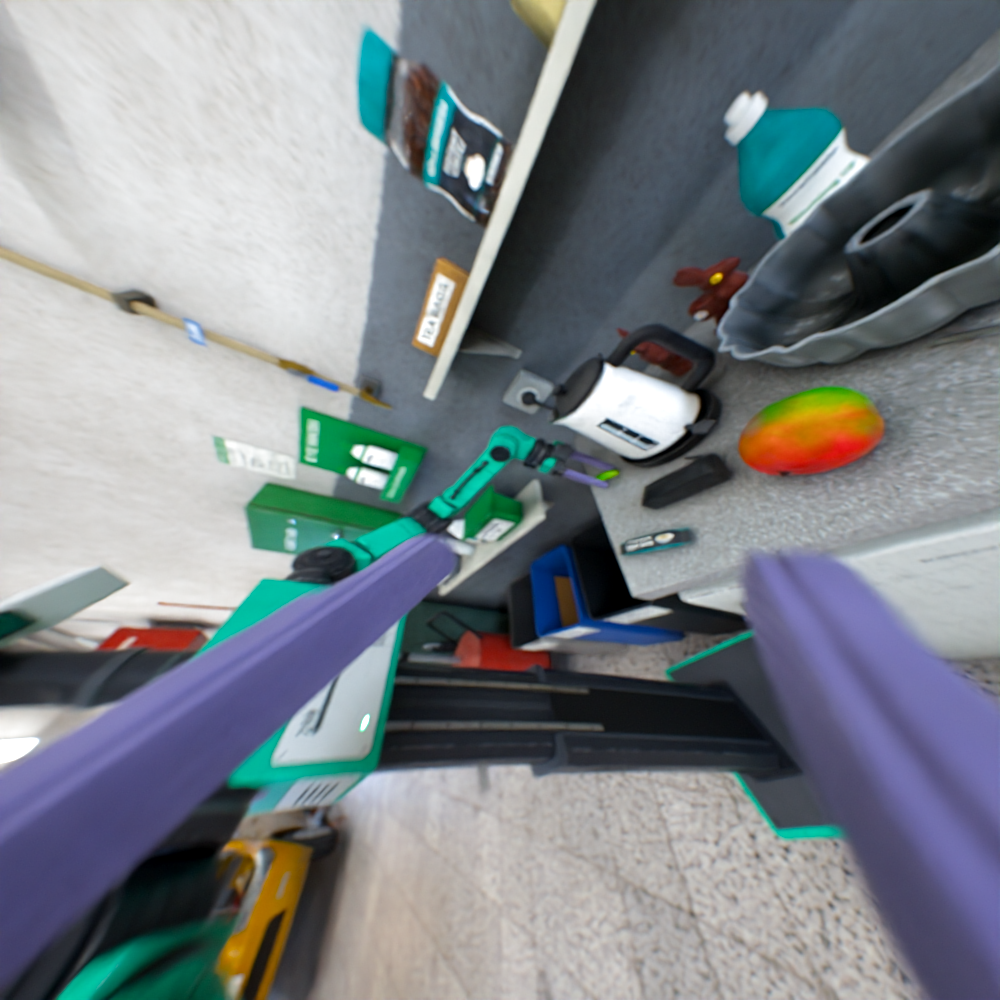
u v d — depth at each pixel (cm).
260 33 42.4
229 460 99.2
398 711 51.8
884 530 32.2
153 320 66.7
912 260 33.1
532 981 143.0
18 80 46.5
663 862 114.0
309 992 330.2
